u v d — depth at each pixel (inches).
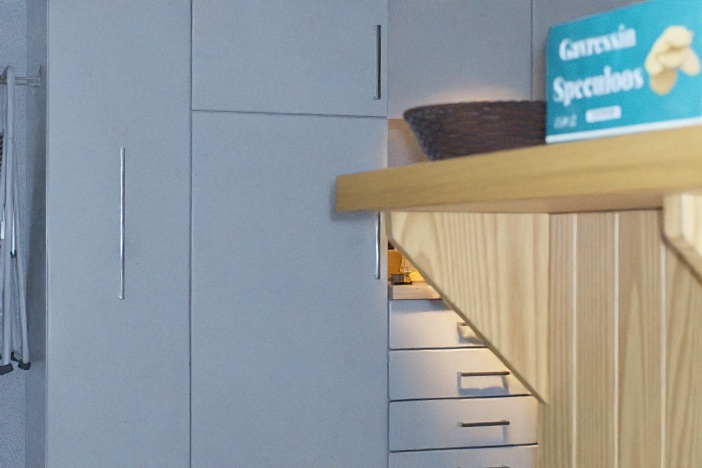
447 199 52.21
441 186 52.77
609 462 60.59
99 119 147.09
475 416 161.66
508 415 163.09
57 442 145.44
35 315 155.81
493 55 173.49
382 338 157.79
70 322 145.96
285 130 154.03
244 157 152.43
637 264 58.40
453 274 64.41
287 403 153.95
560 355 65.00
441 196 52.77
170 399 149.52
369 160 157.37
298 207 154.50
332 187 155.86
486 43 173.17
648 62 42.00
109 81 147.47
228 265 151.76
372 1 157.59
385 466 157.84
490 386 162.32
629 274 59.03
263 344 153.05
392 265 170.66
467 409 161.32
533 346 65.78
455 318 160.86
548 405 66.15
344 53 156.42
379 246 156.05
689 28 40.27
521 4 174.84
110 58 147.52
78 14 146.40
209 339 151.00
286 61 154.11
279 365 153.66
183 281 150.06
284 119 154.00
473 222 64.76
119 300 147.71
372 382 157.36
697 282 54.10
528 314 65.70
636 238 58.49
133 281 148.23
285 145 154.02
